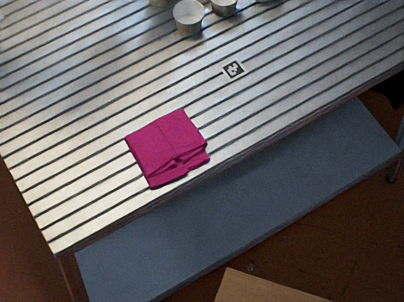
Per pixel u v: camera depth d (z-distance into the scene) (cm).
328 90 227.9
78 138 218.9
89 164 214.6
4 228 296.6
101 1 244.4
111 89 228.8
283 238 293.6
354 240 292.8
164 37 236.8
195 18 239.7
